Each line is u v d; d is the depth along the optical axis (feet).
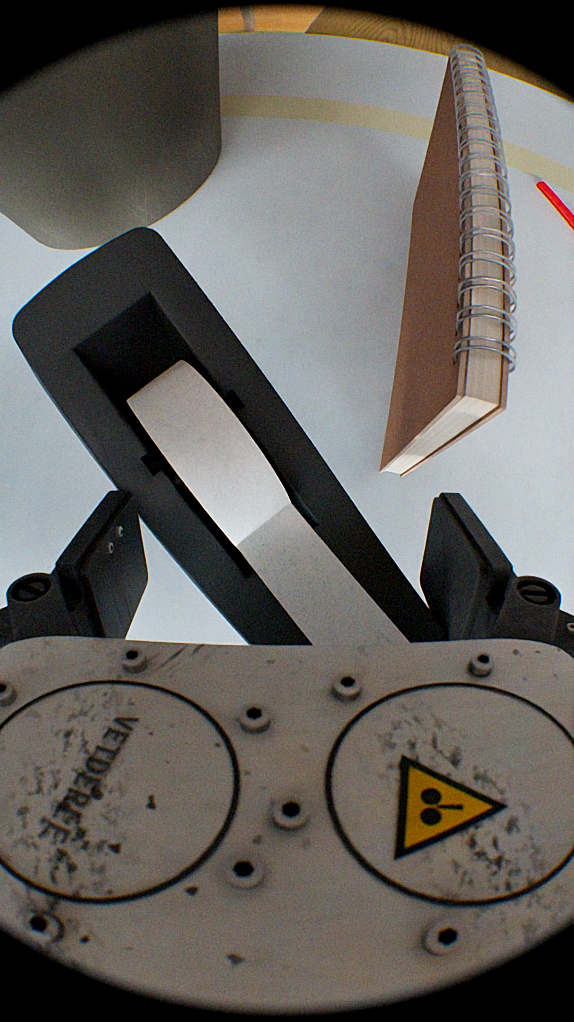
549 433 0.745
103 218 0.730
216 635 0.778
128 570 0.381
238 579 0.433
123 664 0.180
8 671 0.175
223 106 0.839
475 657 0.181
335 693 0.168
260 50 0.851
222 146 0.830
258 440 0.423
